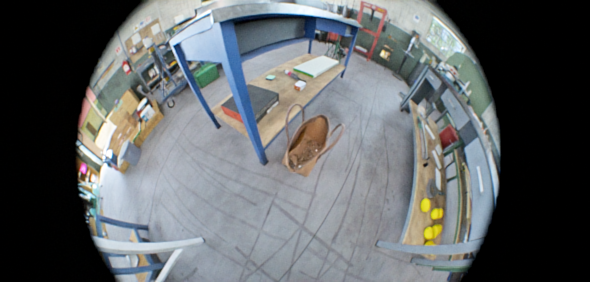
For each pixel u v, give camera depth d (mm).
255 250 610
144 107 948
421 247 253
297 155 903
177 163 843
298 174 844
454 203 610
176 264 454
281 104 872
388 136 1040
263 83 1009
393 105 1326
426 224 408
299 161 875
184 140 953
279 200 762
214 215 690
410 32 956
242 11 133
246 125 491
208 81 1361
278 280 520
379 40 1791
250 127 490
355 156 919
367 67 1922
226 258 564
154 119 1004
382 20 1119
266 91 817
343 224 691
